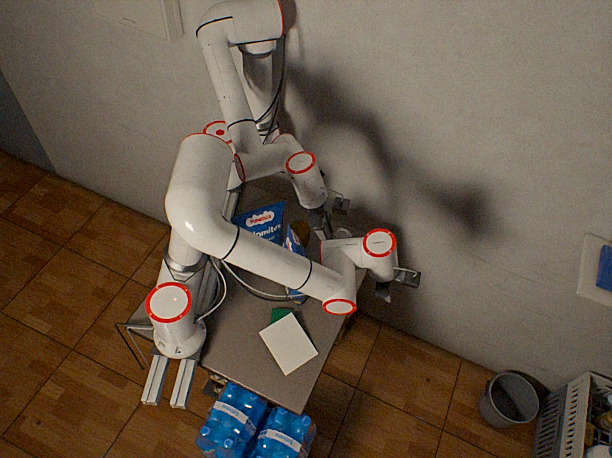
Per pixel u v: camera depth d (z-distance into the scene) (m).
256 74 1.413
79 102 2.227
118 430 2.143
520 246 1.697
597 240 1.506
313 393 2.308
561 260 1.663
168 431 2.158
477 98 1.338
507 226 1.652
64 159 2.739
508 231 1.668
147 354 2.350
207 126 1.586
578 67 1.162
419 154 1.580
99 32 1.807
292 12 1.386
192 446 2.130
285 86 1.609
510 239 1.692
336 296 1.071
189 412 2.211
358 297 2.473
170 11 1.514
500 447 2.237
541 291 1.829
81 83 2.106
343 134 1.659
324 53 1.444
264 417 1.805
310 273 1.032
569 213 1.498
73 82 2.126
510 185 1.515
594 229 1.503
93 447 2.096
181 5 1.542
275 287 1.552
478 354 2.382
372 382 2.362
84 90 2.136
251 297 1.525
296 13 1.383
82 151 2.574
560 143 1.333
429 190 1.683
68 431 2.125
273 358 1.416
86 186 2.885
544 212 1.538
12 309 2.426
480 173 1.530
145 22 1.560
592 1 1.048
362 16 1.303
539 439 2.214
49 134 2.590
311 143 1.762
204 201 0.907
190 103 1.888
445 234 1.820
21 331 2.365
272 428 1.597
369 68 1.416
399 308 2.378
